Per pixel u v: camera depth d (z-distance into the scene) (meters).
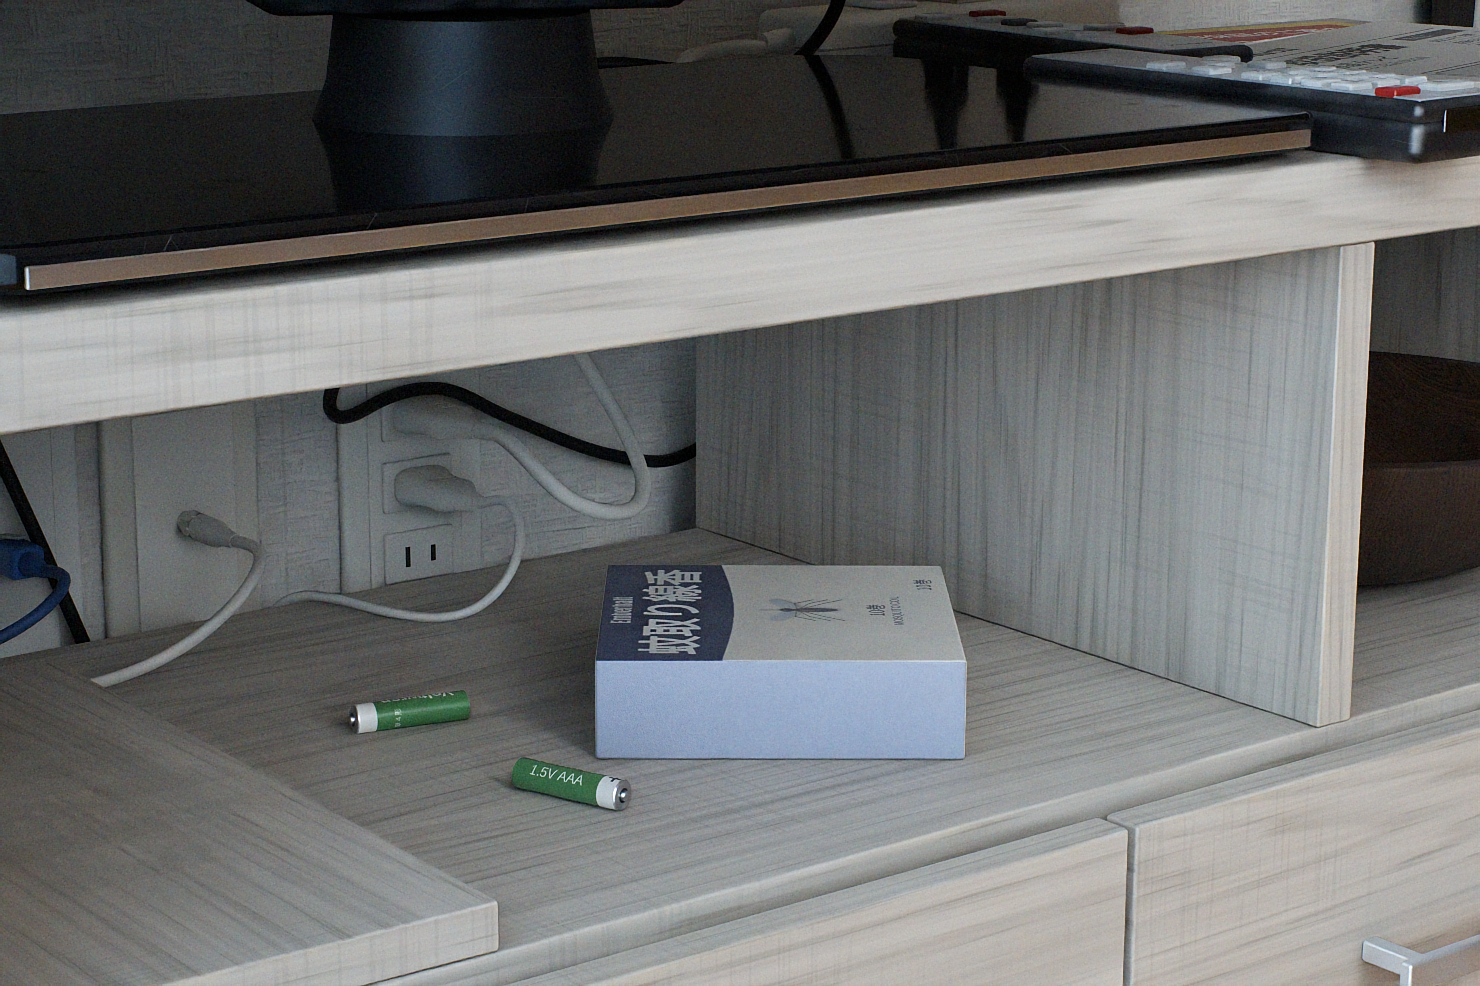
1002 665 1.211
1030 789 1.070
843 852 1.009
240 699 1.164
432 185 0.893
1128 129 1.025
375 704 1.125
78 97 1.224
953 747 1.097
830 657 1.093
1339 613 1.130
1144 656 1.200
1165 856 1.068
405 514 1.347
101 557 1.268
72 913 0.911
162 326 0.814
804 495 1.350
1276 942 1.113
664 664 1.090
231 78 1.264
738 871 0.992
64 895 0.925
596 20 1.368
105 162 0.937
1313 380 1.113
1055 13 1.427
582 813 1.044
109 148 0.968
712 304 0.924
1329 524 1.118
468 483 1.324
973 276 0.986
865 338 1.303
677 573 1.201
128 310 0.807
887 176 0.956
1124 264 1.027
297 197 0.870
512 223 0.875
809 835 1.025
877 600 1.165
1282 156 1.091
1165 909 1.073
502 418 1.360
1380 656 1.225
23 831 0.976
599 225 0.893
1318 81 1.099
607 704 1.093
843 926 0.981
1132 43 1.247
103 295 0.817
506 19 1.009
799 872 0.994
